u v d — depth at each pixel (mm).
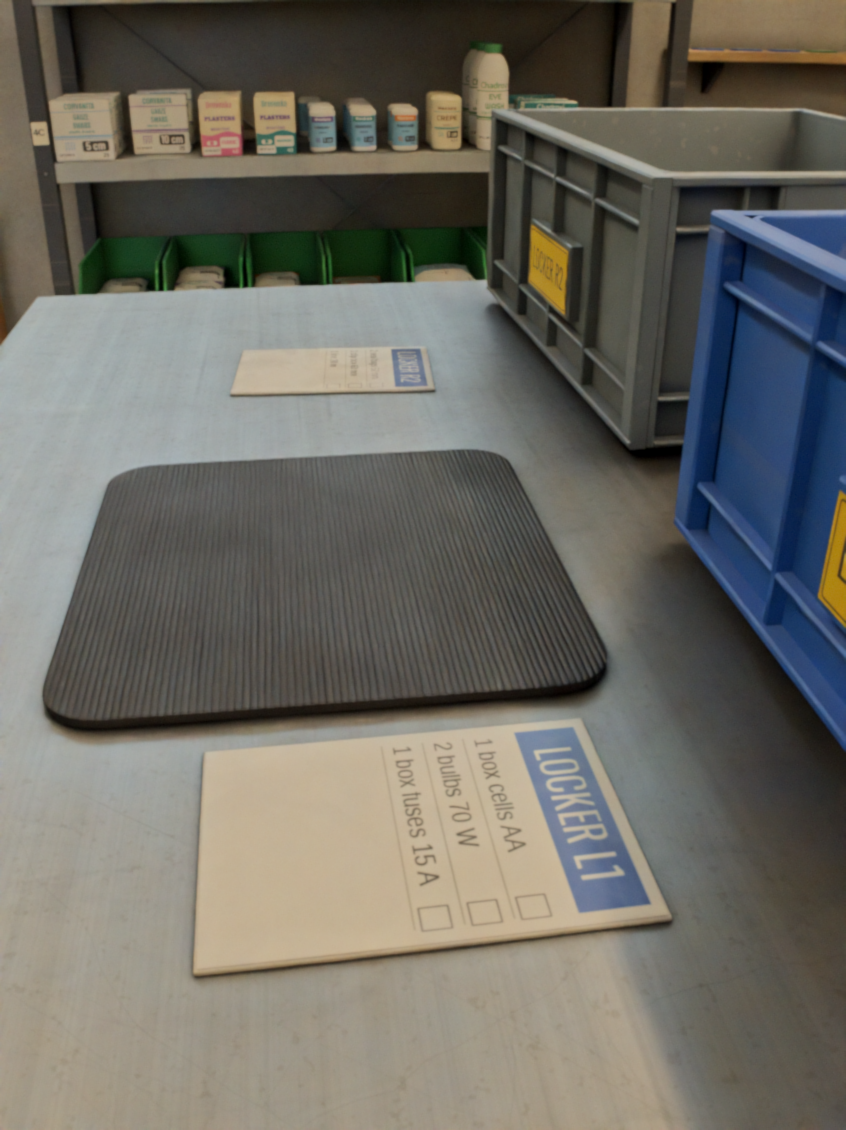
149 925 325
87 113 1986
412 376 784
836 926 324
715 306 478
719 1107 270
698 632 475
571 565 531
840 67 2526
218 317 939
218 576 510
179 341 874
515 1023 294
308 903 330
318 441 677
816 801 375
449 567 518
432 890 335
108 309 966
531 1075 279
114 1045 287
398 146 2095
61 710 414
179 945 318
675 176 565
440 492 595
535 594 495
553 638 461
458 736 405
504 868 344
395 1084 277
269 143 2057
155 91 2176
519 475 630
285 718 419
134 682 432
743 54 2365
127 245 2425
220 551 533
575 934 322
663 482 621
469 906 329
